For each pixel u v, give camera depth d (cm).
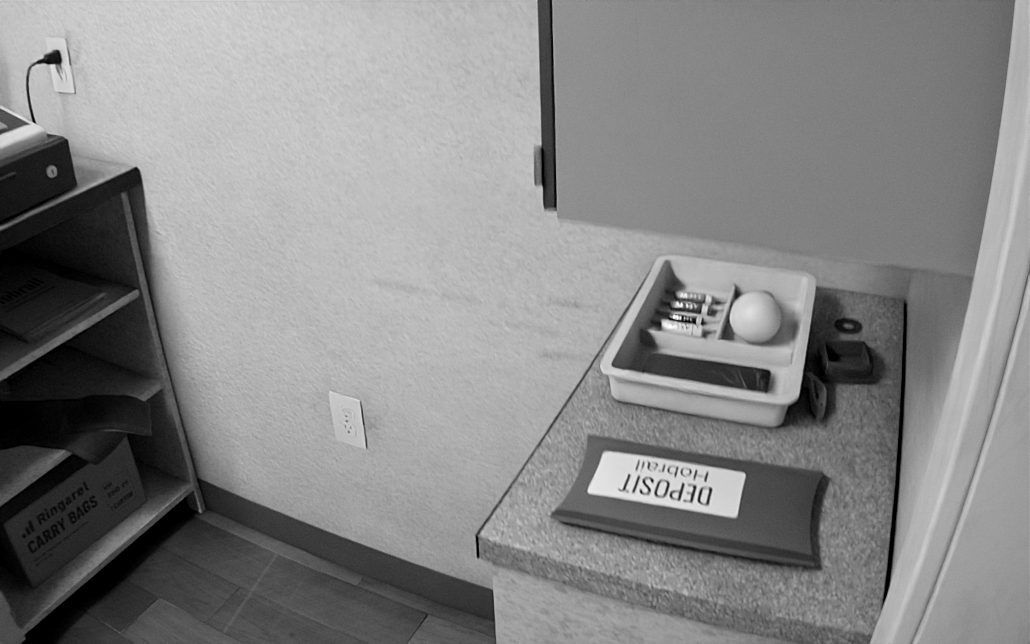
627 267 119.0
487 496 147.7
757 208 49.1
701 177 50.1
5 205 135.4
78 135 167.8
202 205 156.0
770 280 101.9
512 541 68.2
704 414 82.0
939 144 42.8
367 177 135.1
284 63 135.1
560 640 70.3
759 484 69.7
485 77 119.2
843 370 85.2
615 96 51.0
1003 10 38.9
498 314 132.3
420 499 156.3
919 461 59.6
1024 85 31.5
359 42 127.0
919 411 66.6
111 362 187.4
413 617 161.9
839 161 45.8
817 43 44.3
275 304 155.7
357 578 173.0
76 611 160.8
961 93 41.4
